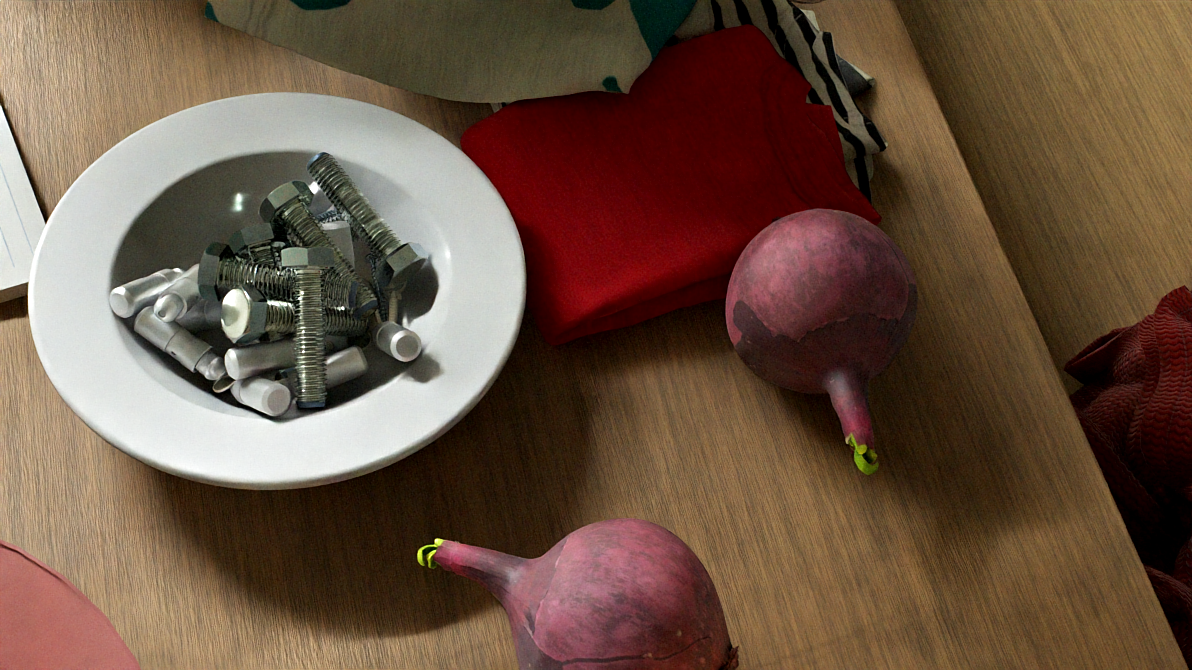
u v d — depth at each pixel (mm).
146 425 635
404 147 716
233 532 658
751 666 644
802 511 682
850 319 661
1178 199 1160
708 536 673
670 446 694
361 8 736
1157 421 963
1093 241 1135
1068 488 697
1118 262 1127
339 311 677
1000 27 1236
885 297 665
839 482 690
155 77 779
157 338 662
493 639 642
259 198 717
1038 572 675
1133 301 1110
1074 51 1228
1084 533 686
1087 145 1181
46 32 789
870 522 682
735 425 701
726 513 679
